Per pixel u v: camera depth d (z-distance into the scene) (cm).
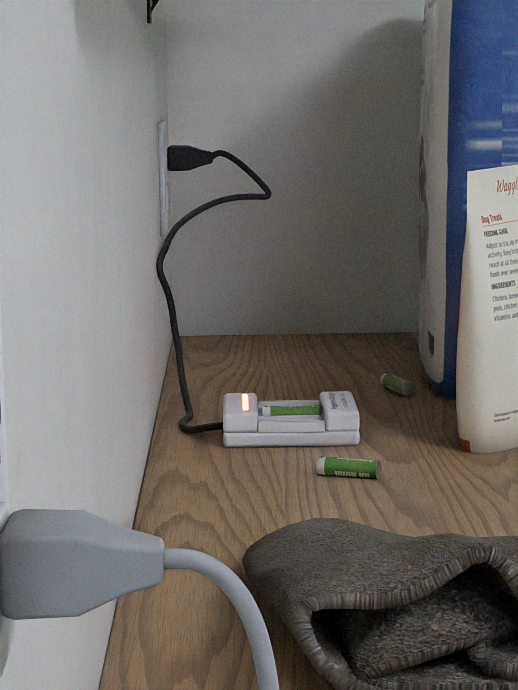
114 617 92.4
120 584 44.5
